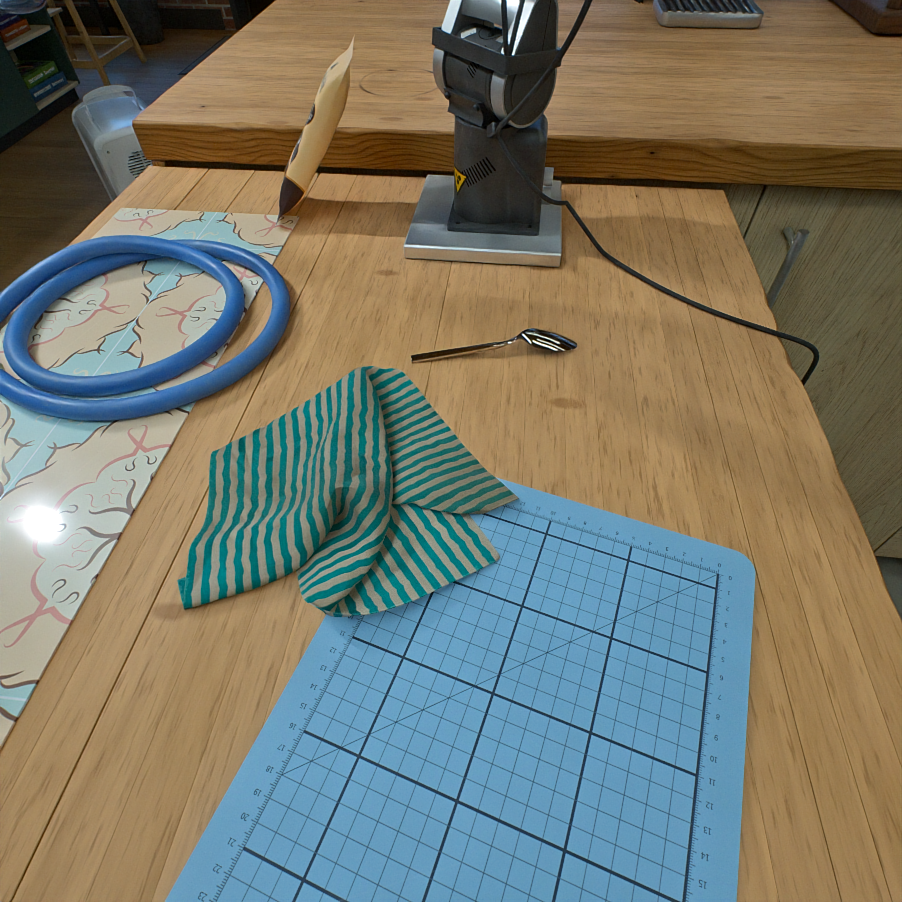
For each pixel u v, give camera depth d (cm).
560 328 47.7
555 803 25.4
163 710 28.4
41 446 39.5
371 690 28.6
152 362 45.1
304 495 34.9
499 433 40.2
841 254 69.7
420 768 26.4
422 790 25.8
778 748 27.1
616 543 34.0
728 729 27.4
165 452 39.1
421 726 27.5
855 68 74.0
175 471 38.2
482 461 38.6
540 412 41.5
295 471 37.3
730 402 42.0
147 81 338.1
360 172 68.2
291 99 68.4
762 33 84.1
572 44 81.4
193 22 403.6
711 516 35.6
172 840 25.0
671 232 57.5
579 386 43.2
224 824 25.0
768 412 41.3
